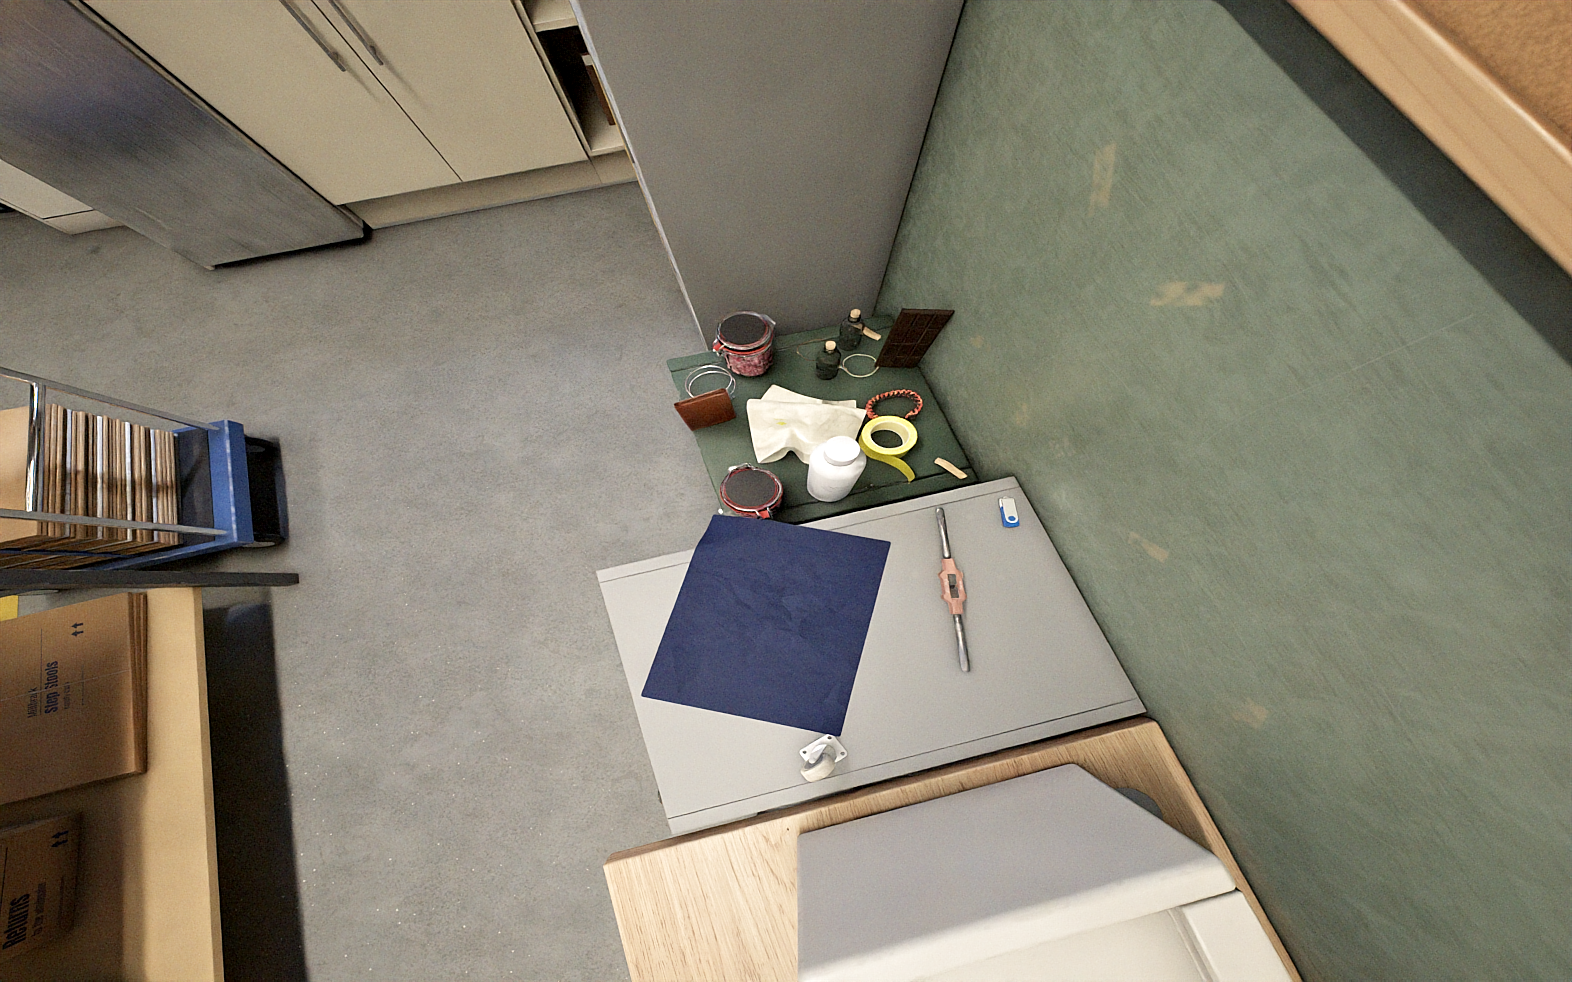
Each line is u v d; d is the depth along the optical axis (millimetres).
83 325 1568
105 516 1068
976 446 727
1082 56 344
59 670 1040
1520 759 262
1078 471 523
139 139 1196
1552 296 196
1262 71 255
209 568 1343
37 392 962
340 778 1195
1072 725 564
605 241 1641
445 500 1392
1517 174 183
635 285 1591
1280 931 496
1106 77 333
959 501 640
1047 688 575
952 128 505
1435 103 195
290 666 1269
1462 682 273
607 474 1409
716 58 422
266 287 1602
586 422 1455
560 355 1520
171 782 1002
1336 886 409
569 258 1623
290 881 1135
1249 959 334
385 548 1354
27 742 1001
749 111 476
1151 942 360
